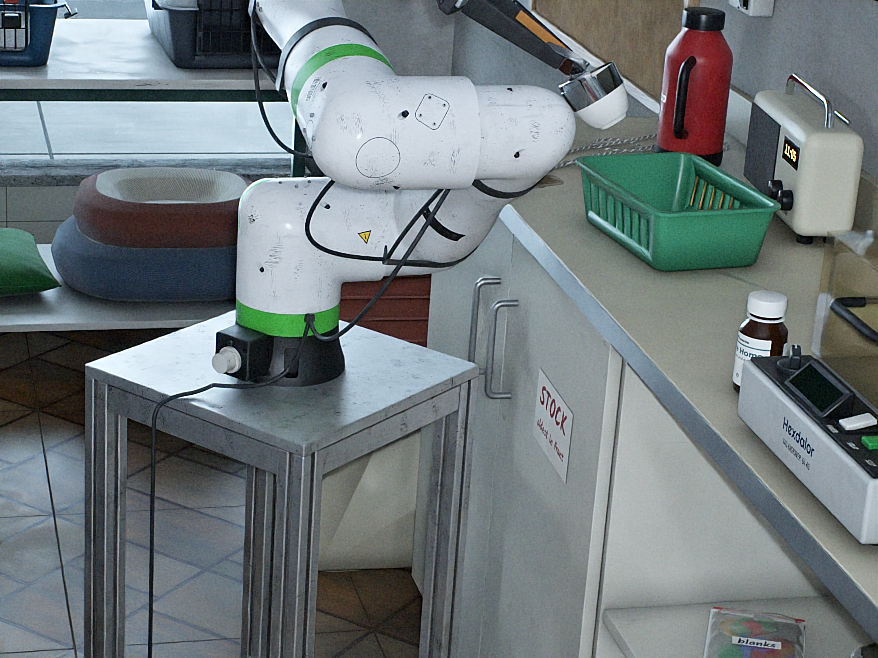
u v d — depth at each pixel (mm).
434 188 2201
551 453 2665
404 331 3597
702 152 2974
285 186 2528
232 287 4445
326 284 2549
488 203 2338
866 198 2743
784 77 3064
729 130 3201
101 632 2707
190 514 3829
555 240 2623
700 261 2533
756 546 2571
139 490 3914
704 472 2513
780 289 2494
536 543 2746
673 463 2497
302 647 2518
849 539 1835
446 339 3192
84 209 4426
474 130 2156
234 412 2476
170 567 3621
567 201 2794
